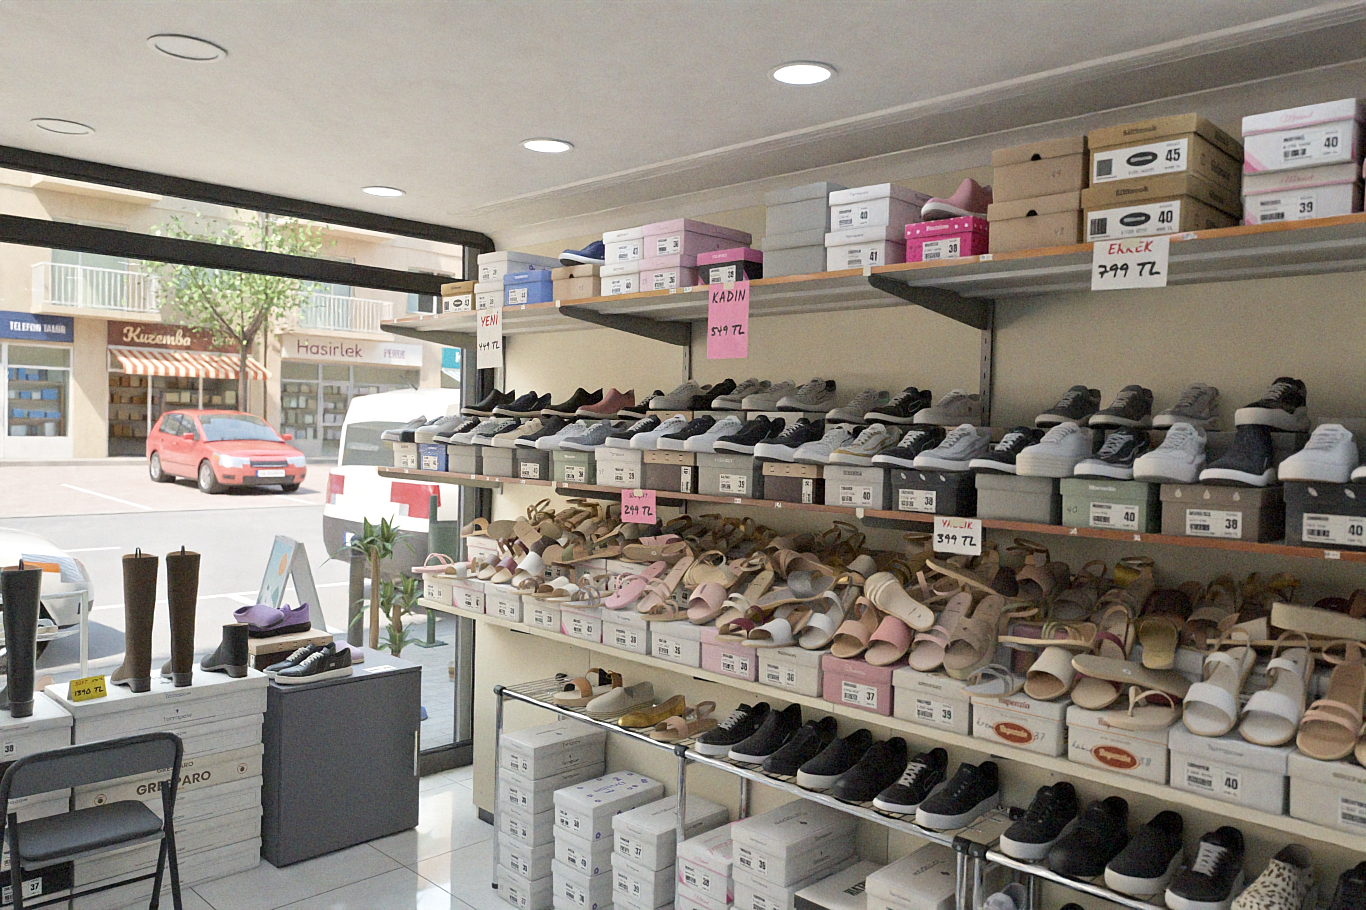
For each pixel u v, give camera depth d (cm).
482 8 211.8
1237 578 236.8
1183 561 261.2
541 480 346.3
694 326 381.4
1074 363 280.7
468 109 280.4
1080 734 209.1
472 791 435.3
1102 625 221.4
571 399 387.0
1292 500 190.8
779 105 270.2
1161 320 264.7
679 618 294.5
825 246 265.6
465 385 476.4
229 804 349.3
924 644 244.9
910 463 246.8
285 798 356.1
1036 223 227.4
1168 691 204.7
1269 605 231.3
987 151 296.8
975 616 240.4
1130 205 212.0
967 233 240.4
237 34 229.9
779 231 280.1
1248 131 196.1
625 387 408.2
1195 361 259.0
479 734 401.5
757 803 301.9
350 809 373.8
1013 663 241.0
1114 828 216.2
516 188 373.3
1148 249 206.7
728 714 309.7
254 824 355.8
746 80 251.5
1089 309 277.8
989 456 228.2
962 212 243.1
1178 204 205.2
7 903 303.5
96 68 255.3
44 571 622.3
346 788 372.3
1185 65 234.7
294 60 245.6
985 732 223.7
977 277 251.4
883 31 218.7
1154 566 266.2
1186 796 193.7
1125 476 211.9
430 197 392.0
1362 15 202.2
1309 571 241.7
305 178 366.2
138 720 327.6
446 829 394.2
